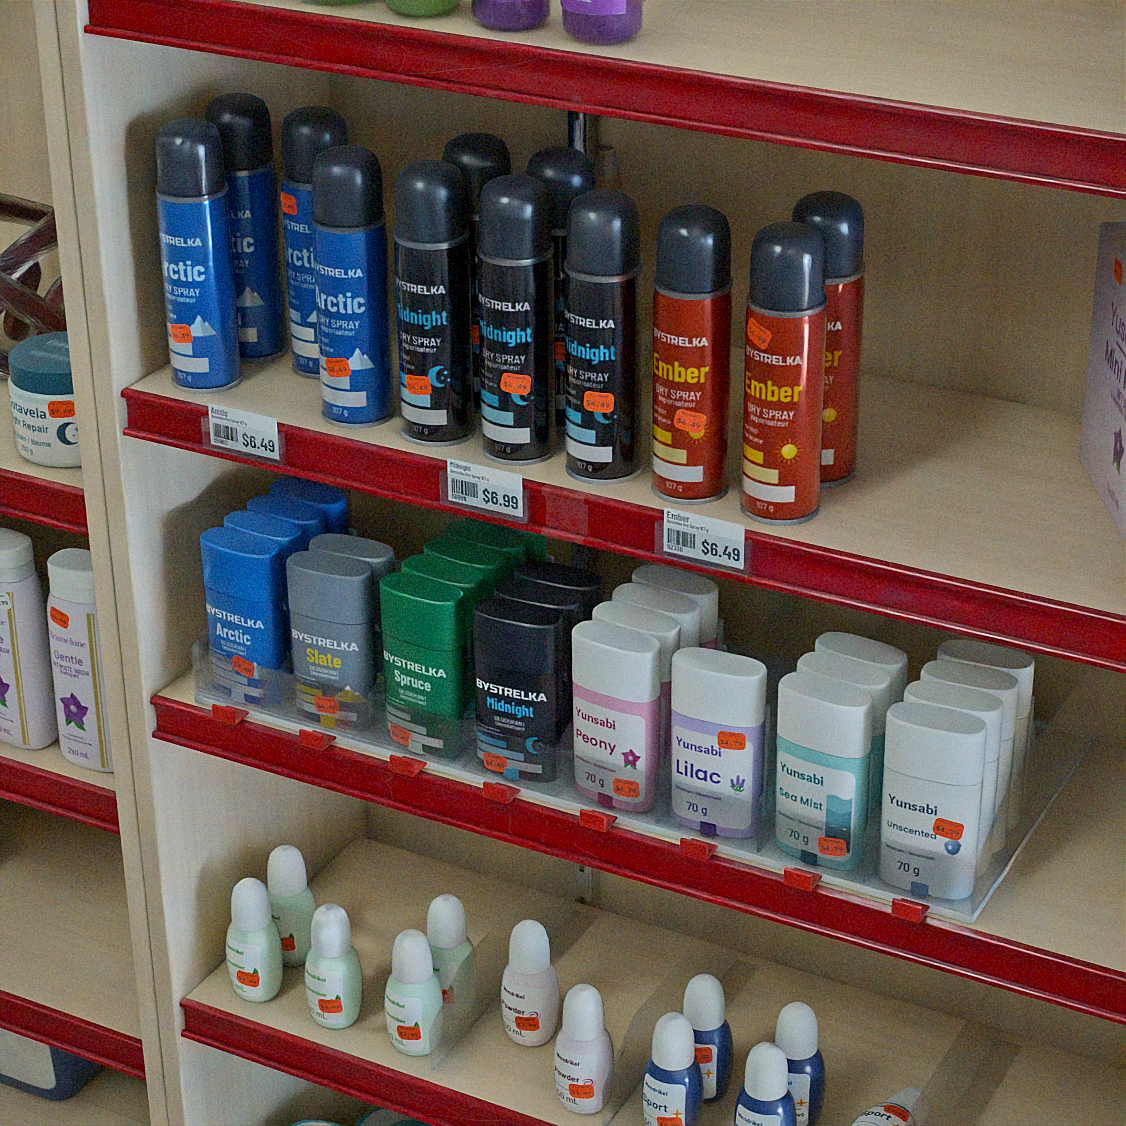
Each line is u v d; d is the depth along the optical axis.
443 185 1.677
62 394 1.909
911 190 1.802
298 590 1.858
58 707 2.042
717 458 1.668
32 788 2.072
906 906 1.692
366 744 1.886
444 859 2.284
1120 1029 2.017
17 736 2.076
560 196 1.700
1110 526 1.645
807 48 1.563
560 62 1.564
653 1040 1.903
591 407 1.678
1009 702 1.696
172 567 1.949
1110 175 1.430
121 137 1.781
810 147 1.502
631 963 2.128
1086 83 1.499
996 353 1.824
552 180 1.696
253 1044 2.075
